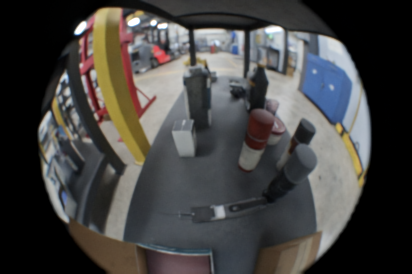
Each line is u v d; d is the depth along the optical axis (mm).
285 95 1365
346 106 511
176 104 723
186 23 691
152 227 231
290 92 1505
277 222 216
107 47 192
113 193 466
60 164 303
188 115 485
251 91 516
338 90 504
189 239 213
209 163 397
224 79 1102
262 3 97
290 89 1641
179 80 1841
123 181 536
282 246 117
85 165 365
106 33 140
